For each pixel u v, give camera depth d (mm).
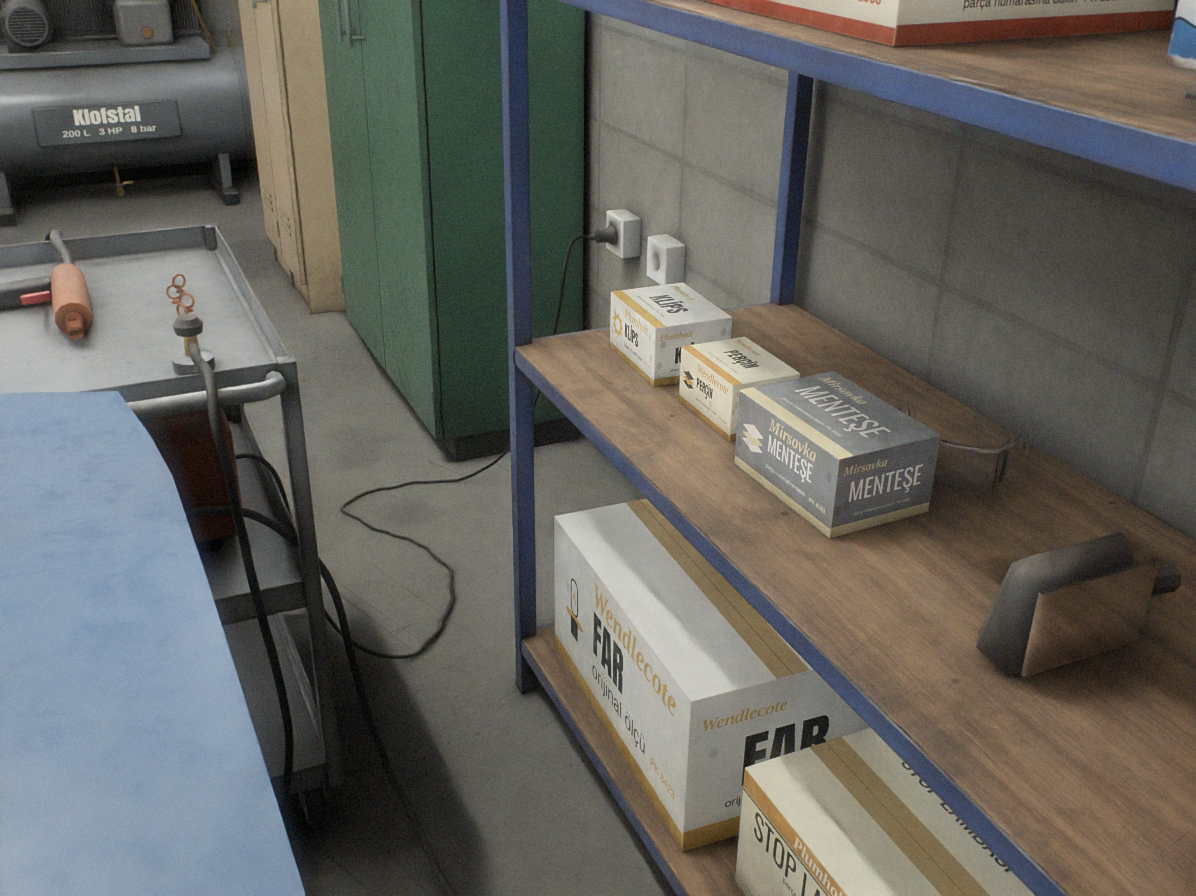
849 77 943
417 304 2773
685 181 2313
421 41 2434
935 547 1310
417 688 2125
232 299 1763
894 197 1739
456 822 1836
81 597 872
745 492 1415
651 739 1668
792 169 1886
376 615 2323
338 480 2809
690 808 1597
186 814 700
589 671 1881
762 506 1386
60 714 758
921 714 1058
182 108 4684
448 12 2430
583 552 1825
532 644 2047
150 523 991
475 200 2625
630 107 2475
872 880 1331
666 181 2386
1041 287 1504
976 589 1237
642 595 1722
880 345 1833
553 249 2754
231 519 1696
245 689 1950
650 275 2424
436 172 2562
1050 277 1487
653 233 2481
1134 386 1396
